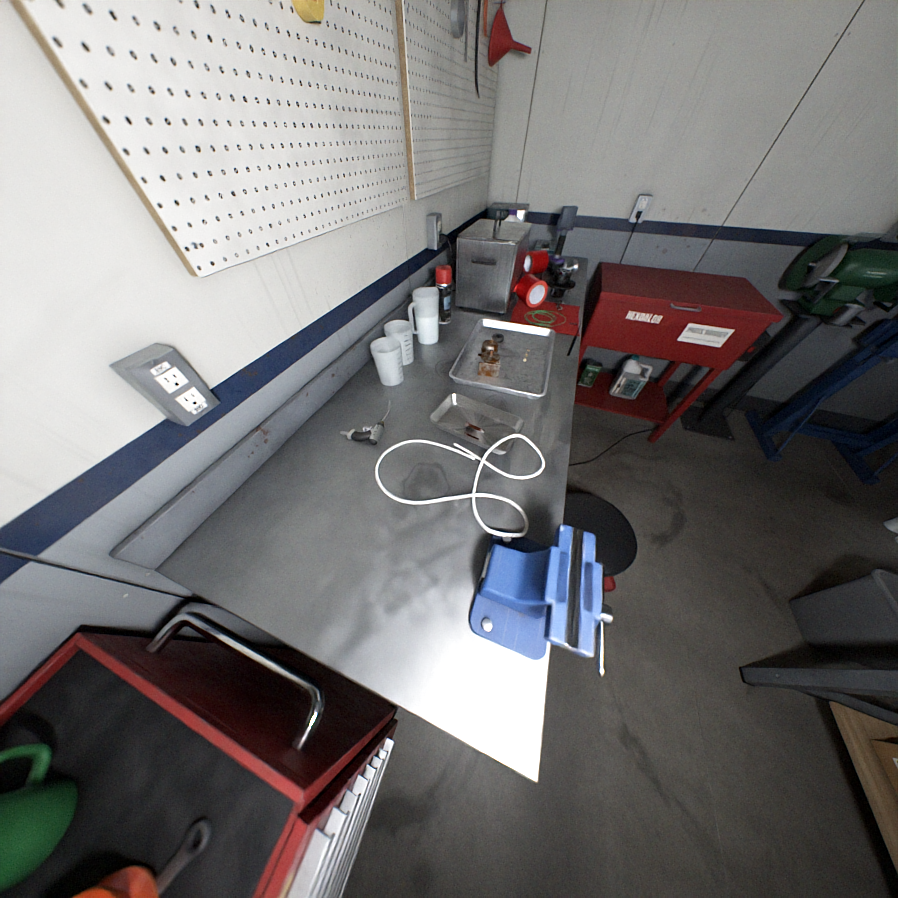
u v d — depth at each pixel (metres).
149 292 0.406
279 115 0.482
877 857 0.816
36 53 0.280
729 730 0.989
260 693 0.504
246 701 0.450
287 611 0.453
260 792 0.321
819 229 1.373
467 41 0.970
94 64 0.299
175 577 0.487
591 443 1.900
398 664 0.409
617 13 1.155
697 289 1.366
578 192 1.583
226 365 0.537
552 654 1.130
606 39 1.206
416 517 0.565
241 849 0.296
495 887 0.780
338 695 0.716
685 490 1.653
